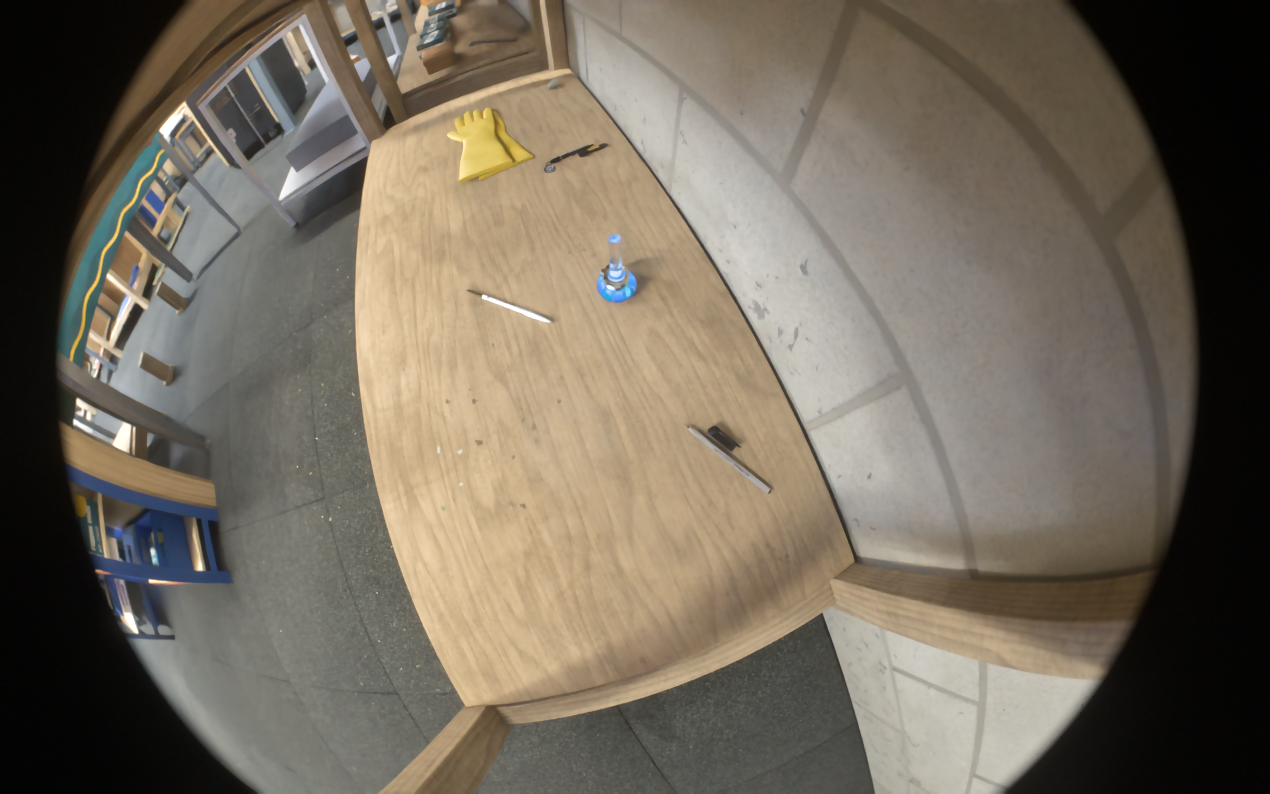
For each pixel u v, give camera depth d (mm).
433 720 453
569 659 365
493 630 376
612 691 361
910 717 251
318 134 786
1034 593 102
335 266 855
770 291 445
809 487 443
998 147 104
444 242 582
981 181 130
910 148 172
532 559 414
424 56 832
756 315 505
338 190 985
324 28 357
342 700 426
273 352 759
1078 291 83
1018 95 69
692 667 374
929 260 201
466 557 411
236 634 412
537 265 560
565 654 368
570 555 418
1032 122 71
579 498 443
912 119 157
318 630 501
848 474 396
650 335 519
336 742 345
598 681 354
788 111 269
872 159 212
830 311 345
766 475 451
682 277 552
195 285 898
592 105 725
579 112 714
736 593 397
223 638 381
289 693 382
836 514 428
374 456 454
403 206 622
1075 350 93
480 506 436
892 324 264
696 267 558
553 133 684
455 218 602
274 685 376
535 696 341
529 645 371
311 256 877
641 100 542
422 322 528
